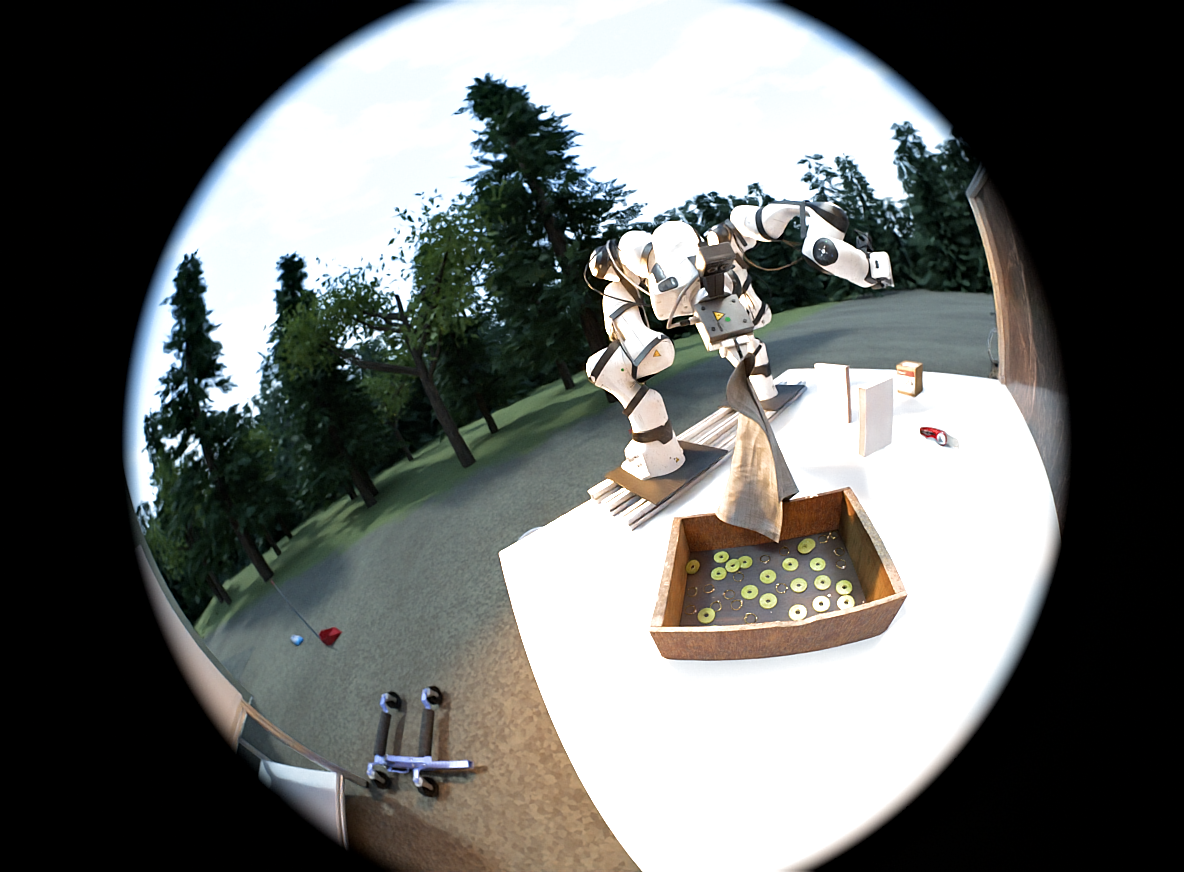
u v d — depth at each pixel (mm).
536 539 795
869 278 356
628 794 152
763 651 264
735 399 300
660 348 657
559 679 356
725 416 1070
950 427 355
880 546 233
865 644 194
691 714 241
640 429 766
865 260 342
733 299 325
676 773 166
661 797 138
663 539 604
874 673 150
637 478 824
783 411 931
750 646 266
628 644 388
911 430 462
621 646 388
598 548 661
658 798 138
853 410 704
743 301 906
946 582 154
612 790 162
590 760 211
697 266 293
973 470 223
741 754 160
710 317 332
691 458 807
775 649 255
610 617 455
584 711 291
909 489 342
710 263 263
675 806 121
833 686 176
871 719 99
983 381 321
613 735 243
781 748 142
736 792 113
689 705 254
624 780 174
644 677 321
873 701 118
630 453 864
